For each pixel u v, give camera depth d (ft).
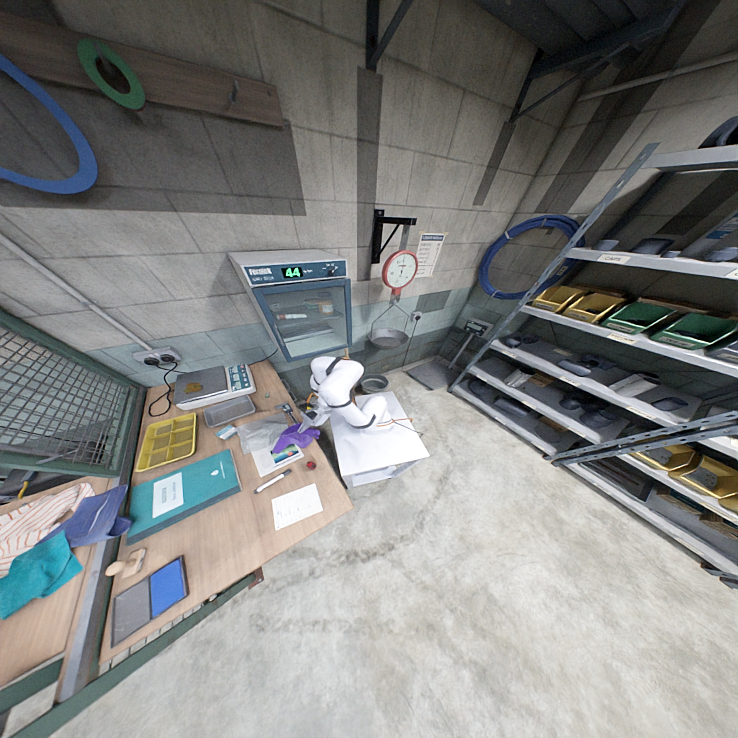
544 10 2.003
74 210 1.827
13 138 1.479
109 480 2.220
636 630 3.090
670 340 2.815
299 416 2.986
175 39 1.480
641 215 3.195
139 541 1.819
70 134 1.494
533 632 3.046
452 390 7.257
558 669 2.800
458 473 4.906
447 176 3.140
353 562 3.596
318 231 2.884
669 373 3.740
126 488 2.061
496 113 2.800
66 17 1.282
